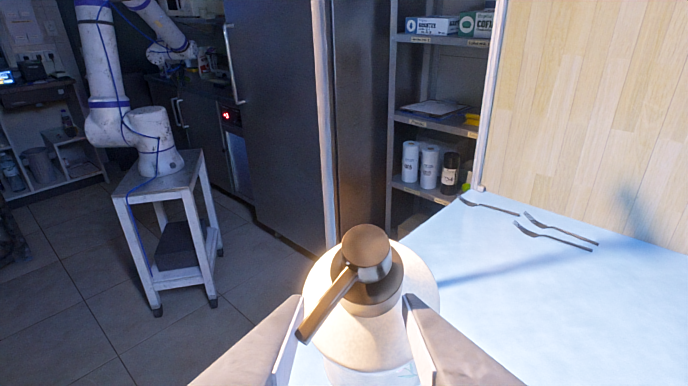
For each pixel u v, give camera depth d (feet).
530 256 2.856
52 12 10.083
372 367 0.530
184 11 9.225
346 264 0.457
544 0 2.882
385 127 6.371
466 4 5.797
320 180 5.859
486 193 3.777
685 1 2.350
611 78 2.763
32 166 9.610
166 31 6.001
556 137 3.174
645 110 2.690
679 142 2.619
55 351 5.544
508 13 3.091
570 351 2.086
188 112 9.019
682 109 2.546
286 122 5.934
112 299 6.514
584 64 2.850
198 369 5.241
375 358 0.529
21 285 6.877
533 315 2.330
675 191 2.733
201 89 8.210
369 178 6.471
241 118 6.835
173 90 9.170
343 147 5.725
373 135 6.190
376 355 0.529
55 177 10.052
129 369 5.255
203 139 8.972
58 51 10.434
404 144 6.184
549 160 3.280
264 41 5.596
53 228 8.630
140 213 9.169
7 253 7.146
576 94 2.958
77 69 10.882
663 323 2.243
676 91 2.534
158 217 6.841
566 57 2.916
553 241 3.021
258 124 6.514
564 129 3.109
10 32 9.575
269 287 6.721
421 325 0.401
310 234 6.616
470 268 2.747
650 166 2.786
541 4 2.905
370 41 5.462
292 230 6.997
